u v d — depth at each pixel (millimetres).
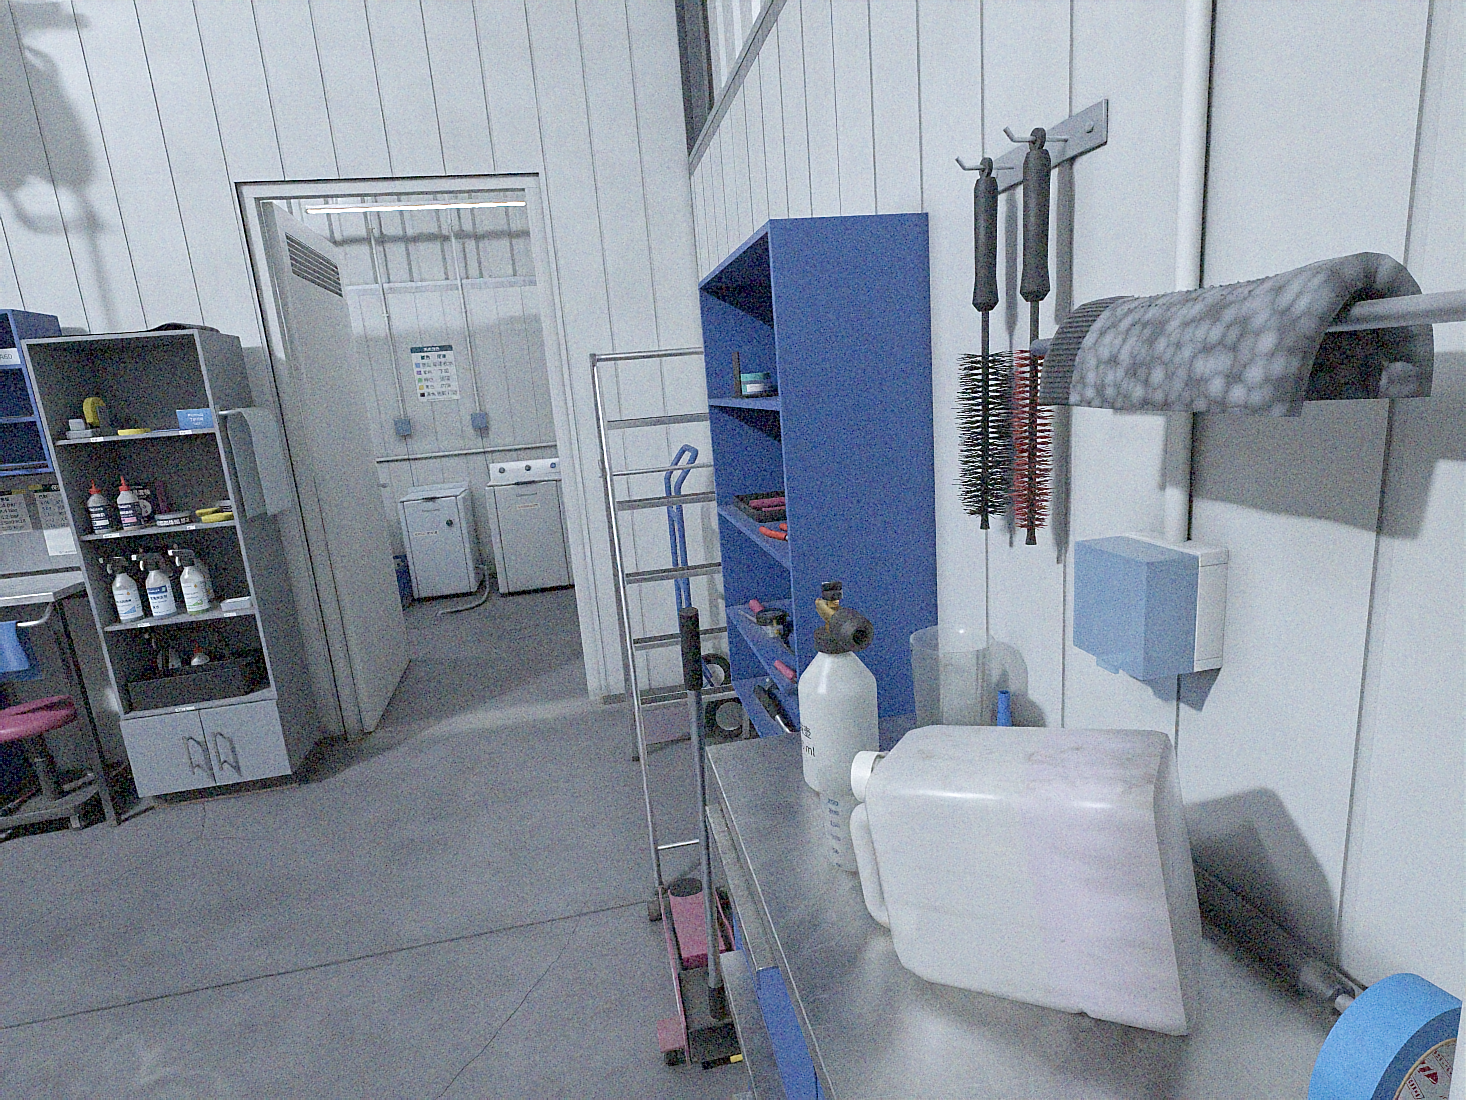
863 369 1226
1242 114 641
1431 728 551
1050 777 579
